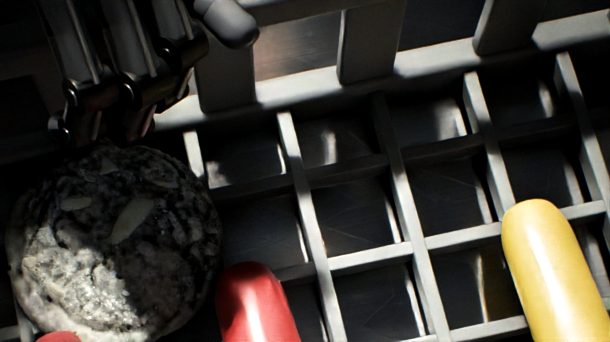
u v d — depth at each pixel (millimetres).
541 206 415
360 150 459
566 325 393
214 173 458
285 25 475
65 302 417
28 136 440
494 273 444
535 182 454
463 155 450
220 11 334
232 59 404
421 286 429
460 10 476
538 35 447
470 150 446
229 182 457
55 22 305
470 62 446
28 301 421
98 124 330
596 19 449
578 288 398
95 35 365
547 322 397
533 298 403
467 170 456
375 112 447
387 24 404
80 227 420
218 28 336
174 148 461
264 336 397
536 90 465
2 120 466
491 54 446
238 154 460
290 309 442
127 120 340
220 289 410
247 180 457
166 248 418
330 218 452
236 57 403
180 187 425
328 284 428
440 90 463
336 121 463
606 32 448
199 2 335
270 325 399
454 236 432
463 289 443
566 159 456
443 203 452
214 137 459
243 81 422
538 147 458
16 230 428
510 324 422
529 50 447
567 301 396
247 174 458
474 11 475
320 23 475
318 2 373
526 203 417
